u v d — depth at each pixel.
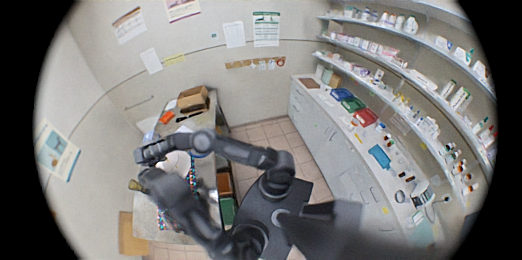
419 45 0.292
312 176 1.475
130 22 0.435
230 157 0.381
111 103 0.871
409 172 0.531
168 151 0.348
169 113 1.068
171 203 0.185
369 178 0.662
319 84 1.411
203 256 0.750
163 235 0.362
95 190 0.391
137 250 0.453
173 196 0.196
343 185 0.979
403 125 0.640
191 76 1.199
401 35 0.359
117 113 0.990
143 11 0.436
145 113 1.278
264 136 1.972
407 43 0.385
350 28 0.827
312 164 1.597
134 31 0.529
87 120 0.468
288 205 0.479
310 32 1.137
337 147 1.022
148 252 0.564
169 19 0.637
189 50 0.968
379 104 0.859
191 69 1.136
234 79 1.419
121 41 0.509
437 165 0.315
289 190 0.501
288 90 1.791
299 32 1.122
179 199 0.207
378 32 0.575
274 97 1.828
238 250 0.218
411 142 0.572
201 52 1.035
